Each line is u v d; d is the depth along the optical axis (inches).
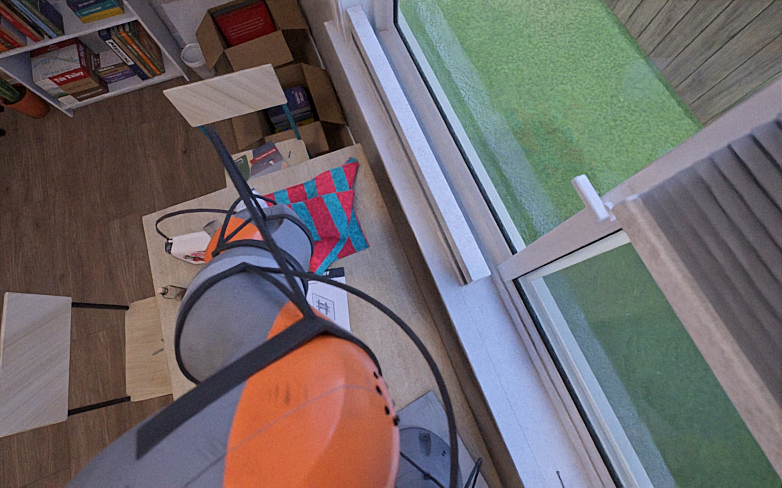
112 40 66.94
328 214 35.93
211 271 12.51
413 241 43.18
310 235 19.21
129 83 76.71
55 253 67.96
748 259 7.18
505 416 25.91
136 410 59.01
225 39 72.96
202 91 41.29
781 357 7.34
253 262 13.08
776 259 6.72
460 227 26.20
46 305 36.05
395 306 34.40
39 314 35.17
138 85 76.80
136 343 45.22
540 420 25.79
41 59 69.81
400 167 32.52
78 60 69.55
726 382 8.41
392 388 32.09
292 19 69.20
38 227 69.72
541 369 25.85
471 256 25.49
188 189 71.73
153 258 36.39
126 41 68.23
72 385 60.42
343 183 37.37
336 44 37.23
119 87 76.42
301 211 36.83
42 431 58.27
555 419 25.79
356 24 32.60
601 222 13.91
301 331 7.73
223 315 10.05
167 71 77.55
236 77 40.96
